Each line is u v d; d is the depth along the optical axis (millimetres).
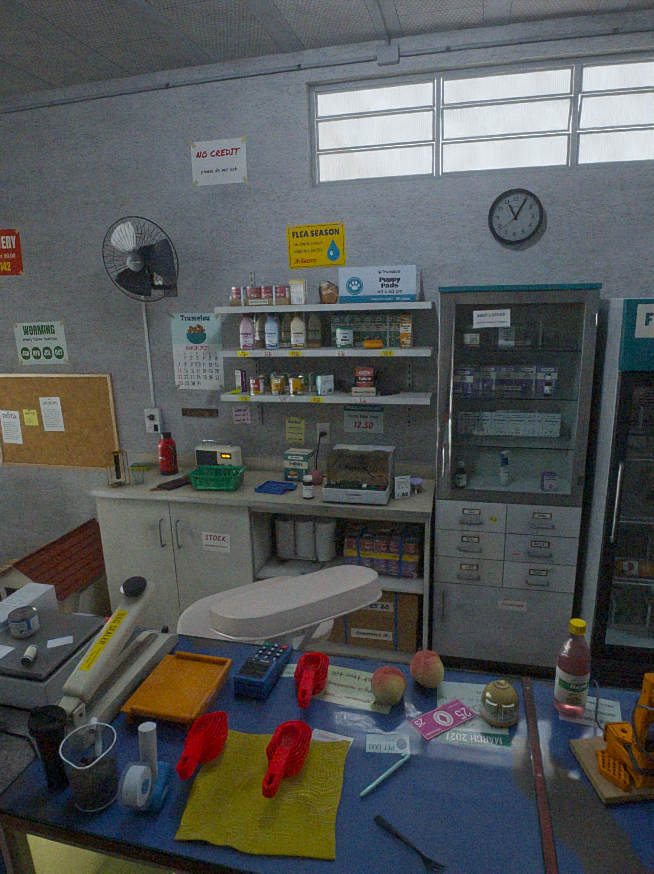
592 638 2368
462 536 2602
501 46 2398
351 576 1940
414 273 2518
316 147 2752
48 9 2127
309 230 2786
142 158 2903
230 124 2755
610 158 2459
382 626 2793
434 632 2757
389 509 2509
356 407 2947
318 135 2730
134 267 2718
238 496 2728
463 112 2541
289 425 3062
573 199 2476
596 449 2430
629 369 2075
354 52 2543
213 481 2793
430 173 2650
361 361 2884
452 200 2598
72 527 3598
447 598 2697
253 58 2654
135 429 3306
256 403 3065
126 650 1408
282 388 2814
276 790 992
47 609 1571
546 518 2487
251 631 1702
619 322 2111
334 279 2817
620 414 2120
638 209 2423
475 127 2569
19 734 1182
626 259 2482
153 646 1423
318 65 2577
